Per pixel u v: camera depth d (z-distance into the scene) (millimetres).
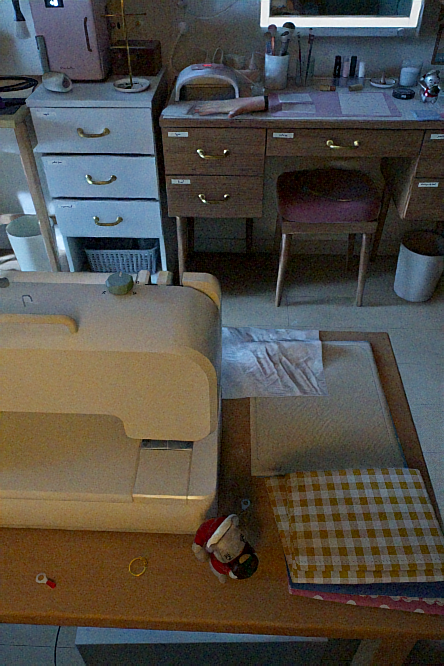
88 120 1663
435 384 1810
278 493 619
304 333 890
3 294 507
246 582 584
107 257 2067
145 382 476
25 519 606
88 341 455
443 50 1850
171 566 598
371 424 743
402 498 599
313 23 1790
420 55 1873
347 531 570
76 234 1942
